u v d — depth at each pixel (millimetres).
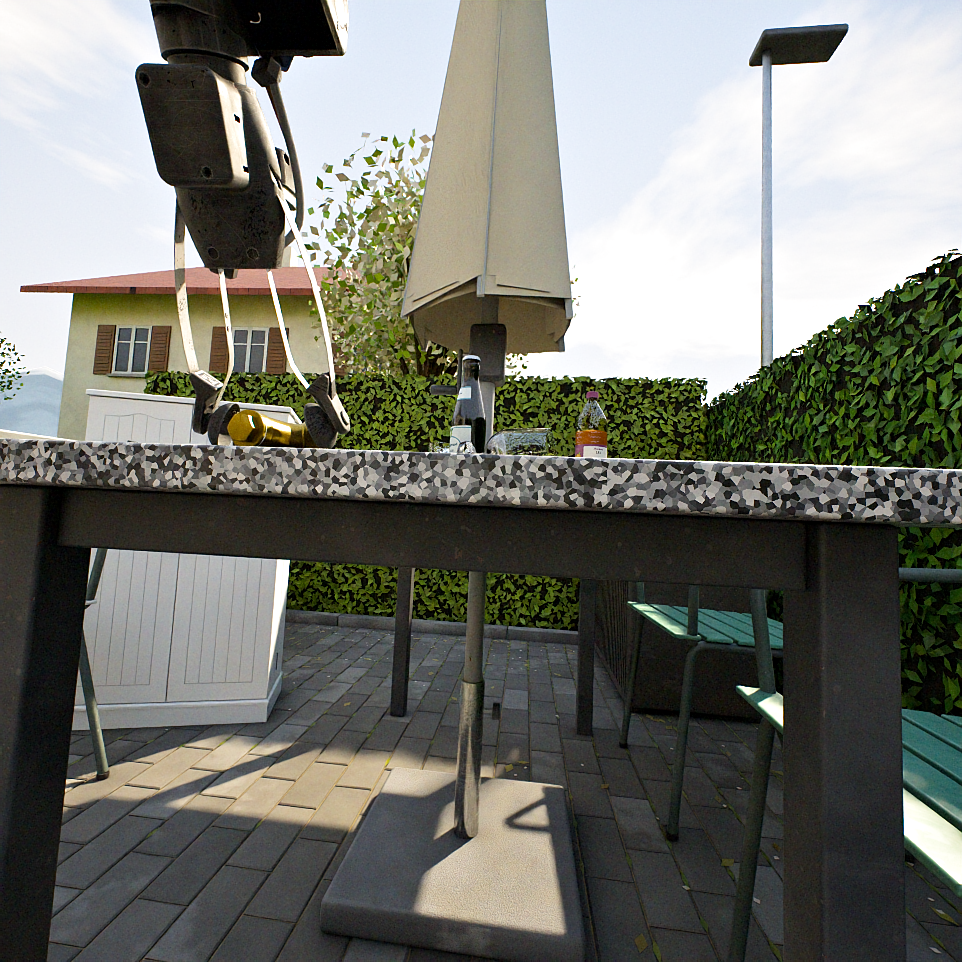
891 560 314
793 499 263
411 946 781
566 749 1468
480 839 960
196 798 1138
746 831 741
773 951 800
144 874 899
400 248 3399
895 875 299
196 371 351
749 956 788
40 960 401
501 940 754
